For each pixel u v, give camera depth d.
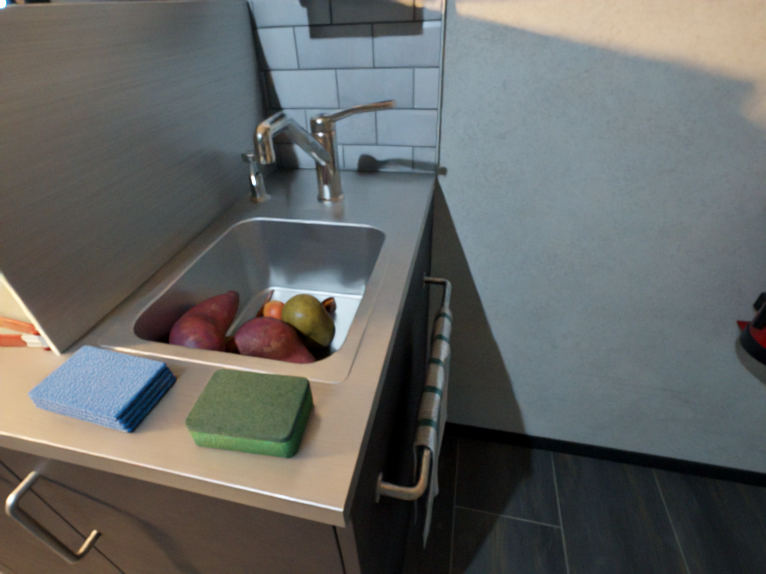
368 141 0.847
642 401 1.111
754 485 1.195
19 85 0.382
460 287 1.025
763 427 1.068
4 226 0.381
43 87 0.404
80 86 0.442
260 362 0.425
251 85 0.782
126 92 0.501
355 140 0.852
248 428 0.324
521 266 0.950
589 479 1.235
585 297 0.960
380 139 0.839
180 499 0.405
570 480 1.235
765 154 0.707
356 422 0.361
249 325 0.536
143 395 0.375
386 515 0.579
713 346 0.958
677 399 1.079
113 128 0.488
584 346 1.045
